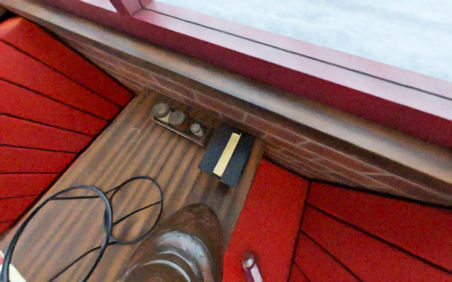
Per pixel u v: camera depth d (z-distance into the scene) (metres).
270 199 0.628
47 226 0.364
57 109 0.580
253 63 0.212
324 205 0.508
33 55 0.474
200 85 0.249
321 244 0.451
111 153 0.444
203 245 0.191
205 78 0.244
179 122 0.381
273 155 0.597
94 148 0.453
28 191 0.598
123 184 0.400
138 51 0.278
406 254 0.281
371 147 0.185
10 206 0.565
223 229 0.353
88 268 0.326
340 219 0.441
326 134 0.197
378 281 0.297
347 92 0.180
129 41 0.293
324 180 0.564
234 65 0.237
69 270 0.325
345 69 0.185
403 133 0.192
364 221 0.371
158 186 0.393
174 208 0.375
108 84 0.718
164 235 0.190
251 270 0.480
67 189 0.238
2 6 0.402
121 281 0.166
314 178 0.620
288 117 0.207
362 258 0.339
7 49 0.426
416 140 0.188
